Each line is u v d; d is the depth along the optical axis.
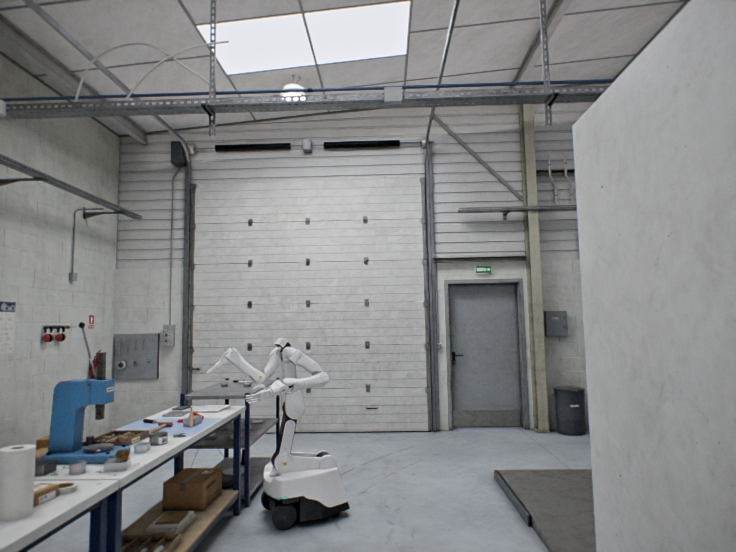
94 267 7.255
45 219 6.224
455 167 7.797
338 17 5.566
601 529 1.743
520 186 7.736
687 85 1.203
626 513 1.557
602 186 1.680
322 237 7.674
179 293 7.753
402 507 4.350
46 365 6.187
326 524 4.008
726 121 1.070
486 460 5.780
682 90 1.223
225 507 3.891
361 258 7.624
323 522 4.050
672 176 1.273
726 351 1.084
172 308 7.737
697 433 1.192
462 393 7.626
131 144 8.015
